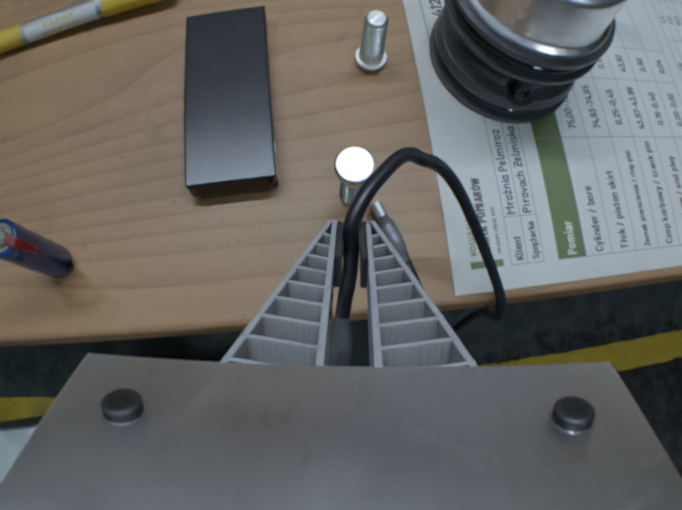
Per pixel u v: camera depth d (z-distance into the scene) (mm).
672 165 296
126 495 55
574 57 227
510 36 226
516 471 59
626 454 60
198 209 286
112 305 276
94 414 68
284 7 310
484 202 288
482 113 294
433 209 288
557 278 281
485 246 248
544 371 78
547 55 226
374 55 286
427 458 62
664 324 1180
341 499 56
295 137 294
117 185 288
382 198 288
